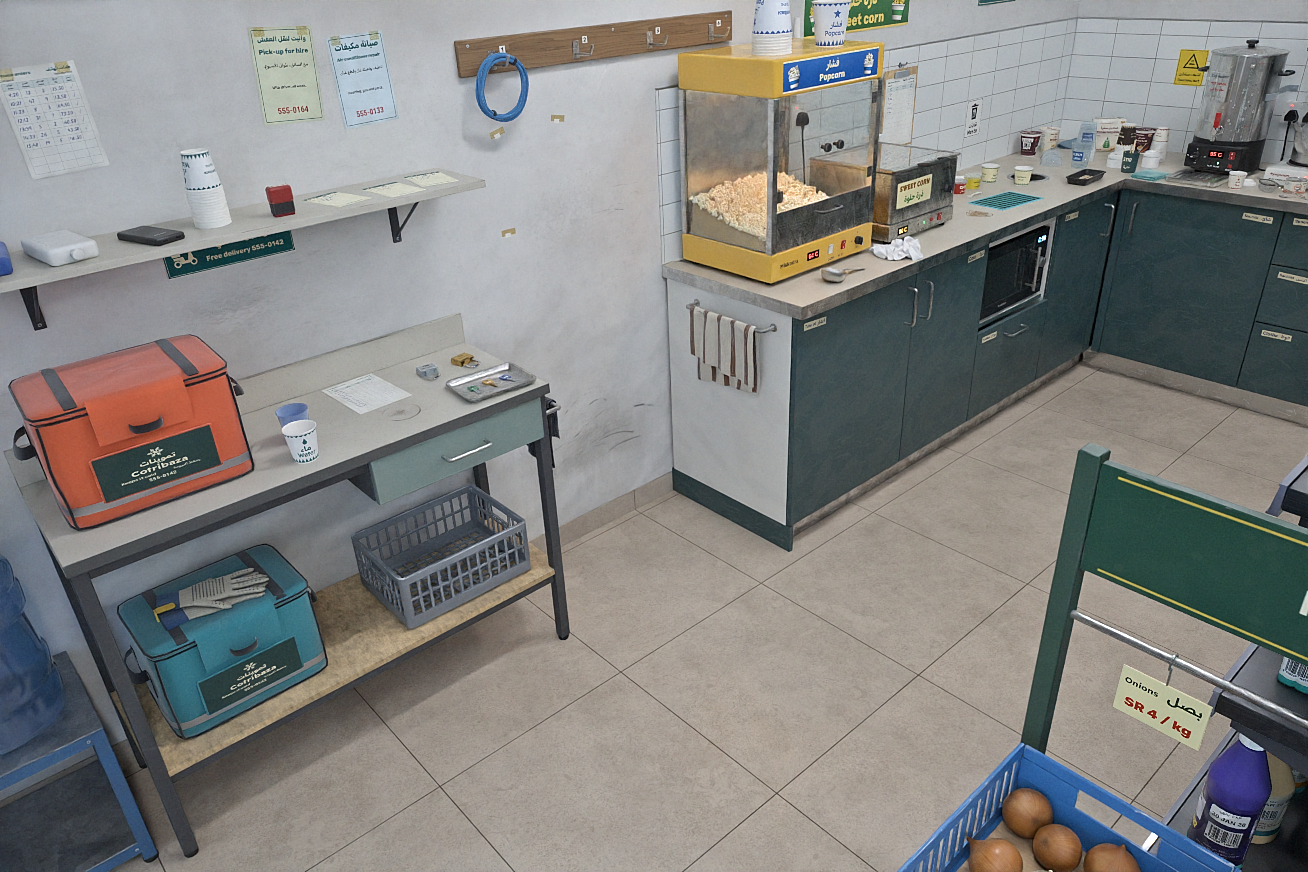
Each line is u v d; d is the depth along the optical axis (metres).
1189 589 1.114
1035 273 3.690
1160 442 3.725
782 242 2.843
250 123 2.135
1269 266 3.654
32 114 1.858
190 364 1.938
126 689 1.949
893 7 3.501
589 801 2.284
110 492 1.871
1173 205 3.835
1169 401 4.038
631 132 2.875
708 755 2.397
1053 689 1.321
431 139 2.443
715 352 3.020
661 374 3.321
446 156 2.488
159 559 2.328
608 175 2.870
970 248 3.249
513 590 2.610
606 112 2.787
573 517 3.262
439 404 2.336
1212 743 2.358
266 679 2.229
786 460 3.023
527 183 2.684
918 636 2.765
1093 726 2.425
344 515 2.642
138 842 2.147
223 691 2.161
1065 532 1.211
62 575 2.144
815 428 3.031
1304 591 1.015
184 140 2.056
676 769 2.361
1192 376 4.059
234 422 1.996
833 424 3.095
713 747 2.420
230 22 2.040
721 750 2.411
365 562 2.562
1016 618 2.817
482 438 2.343
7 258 1.755
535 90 2.602
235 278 2.226
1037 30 4.214
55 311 1.999
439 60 2.387
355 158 2.325
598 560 3.181
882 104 3.629
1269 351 3.750
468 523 2.856
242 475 2.043
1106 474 1.144
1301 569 1.010
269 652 2.210
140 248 1.890
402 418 2.275
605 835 2.195
